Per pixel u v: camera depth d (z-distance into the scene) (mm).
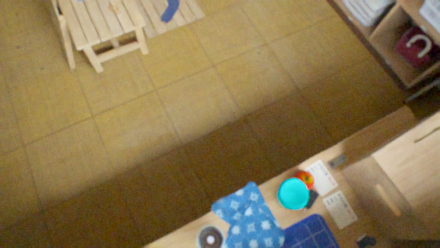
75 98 1948
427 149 828
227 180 1780
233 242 895
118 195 1716
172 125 1903
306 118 1965
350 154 1036
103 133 1861
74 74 2019
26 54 2066
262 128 1923
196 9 2245
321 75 2104
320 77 2097
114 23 1686
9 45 2090
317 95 2038
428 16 1699
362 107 2017
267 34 2226
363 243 889
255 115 1957
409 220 795
